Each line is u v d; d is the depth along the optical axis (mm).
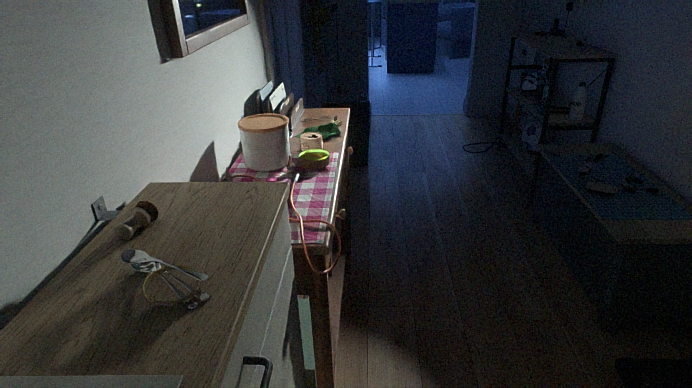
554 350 1739
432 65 5999
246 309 549
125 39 810
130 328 505
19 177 567
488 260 2266
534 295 2023
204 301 542
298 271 1018
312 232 1009
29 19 584
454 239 2444
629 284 1696
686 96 1876
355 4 3914
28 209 581
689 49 1857
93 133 717
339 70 4029
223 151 1336
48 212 617
